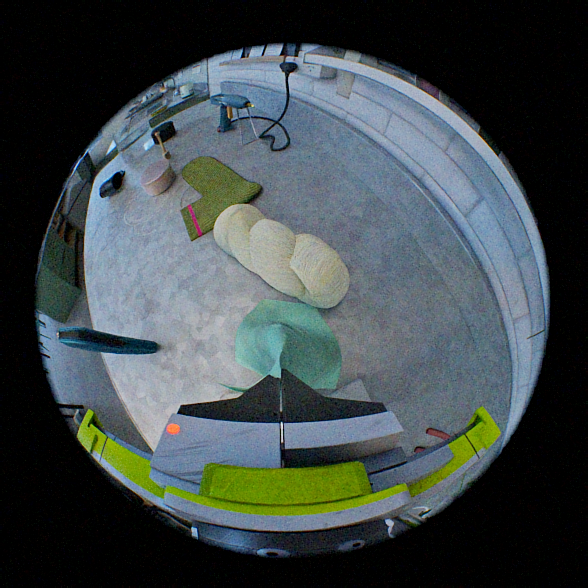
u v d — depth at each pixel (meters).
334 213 0.368
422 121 0.177
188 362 0.301
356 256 0.351
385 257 0.354
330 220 0.364
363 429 0.058
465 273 0.286
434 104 0.066
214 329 0.314
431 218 0.297
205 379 0.297
